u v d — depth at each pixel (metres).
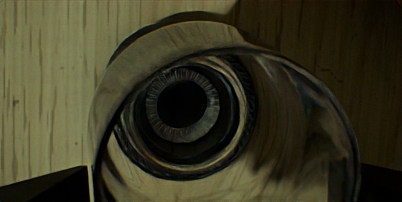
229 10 0.194
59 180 0.121
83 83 0.192
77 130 0.194
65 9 0.188
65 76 0.191
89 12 0.189
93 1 0.188
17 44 0.188
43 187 0.115
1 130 0.191
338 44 0.200
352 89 0.203
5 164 0.192
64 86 0.191
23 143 0.192
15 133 0.191
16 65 0.188
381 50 0.202
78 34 0.189
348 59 0.201
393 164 0.209
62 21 0.188
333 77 0.202
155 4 0.191
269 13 0.196
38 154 0.193
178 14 0.192
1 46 0.187
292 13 0.197
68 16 0.188
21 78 0.189
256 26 0.196
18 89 0.190
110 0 0.189
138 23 0.191
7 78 0.189
